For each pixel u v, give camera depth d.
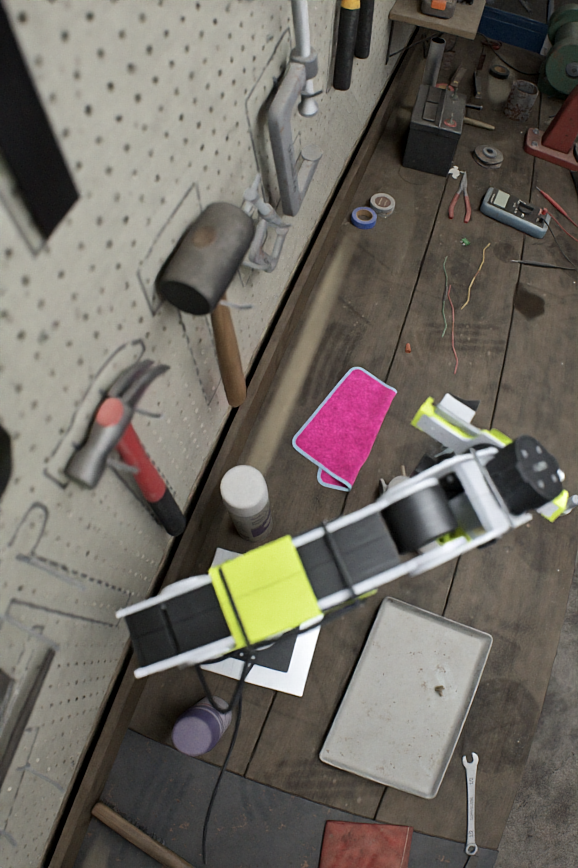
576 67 1.287
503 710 0.801
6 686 0.350
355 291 1.132
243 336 0.802
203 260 0.431
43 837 0.572
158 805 0.738
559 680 1.609
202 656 0.402
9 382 0.306
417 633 0.854
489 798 0.741
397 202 1.245
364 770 0.761
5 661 0.390
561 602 0.873
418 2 0.990
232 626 0.408
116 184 0.341
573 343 1.090
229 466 0.920
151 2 0.284
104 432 0.405
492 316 1.113
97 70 0.270
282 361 1.062
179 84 0.362
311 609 0.402
